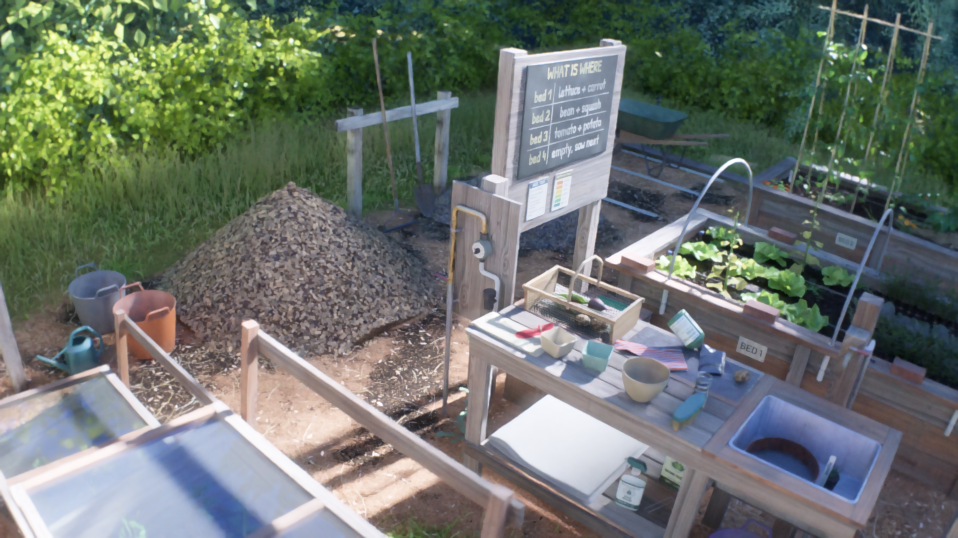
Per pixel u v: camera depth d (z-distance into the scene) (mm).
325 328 4365
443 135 6524
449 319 3569
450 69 9878
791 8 10898
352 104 9295
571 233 6079
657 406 2589
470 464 3299
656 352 2918
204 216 5982
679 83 10566
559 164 3693
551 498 2972
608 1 11095
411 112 6051
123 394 3072
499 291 3345
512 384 3932
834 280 4401
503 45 10759
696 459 2415
